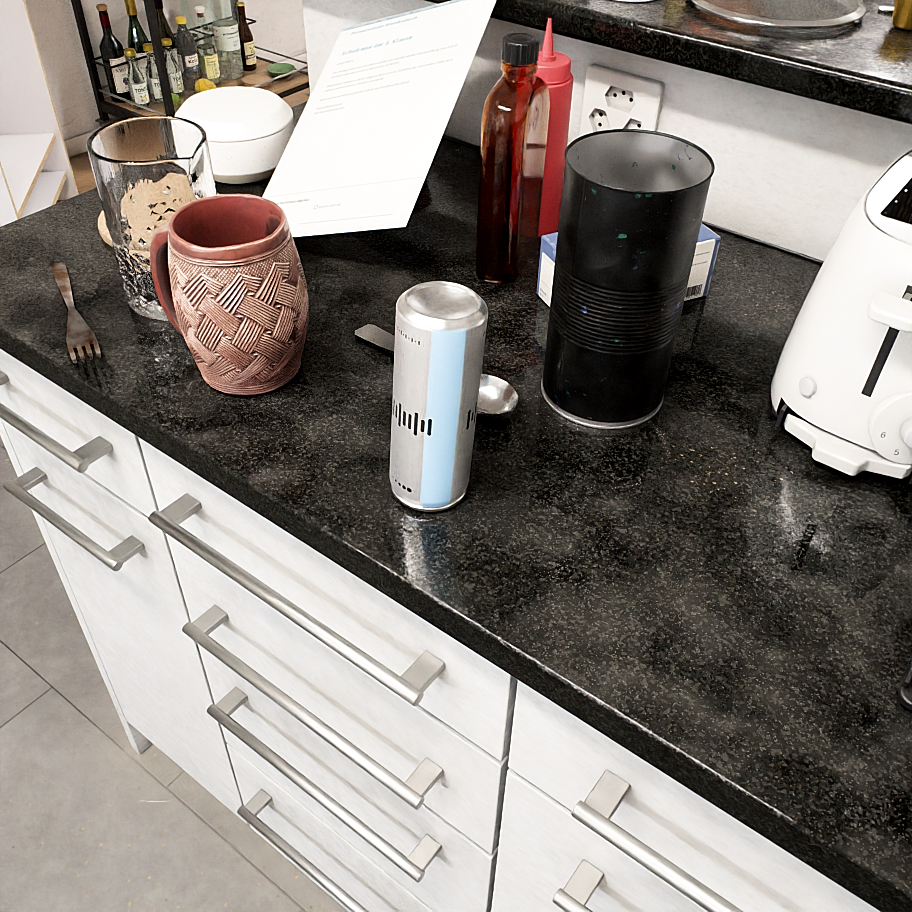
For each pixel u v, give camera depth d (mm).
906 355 614
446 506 635
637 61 917
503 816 737
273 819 1174
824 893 524
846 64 762
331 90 967
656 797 580
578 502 649
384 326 809
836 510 648
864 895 470
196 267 645
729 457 688
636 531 629
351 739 854
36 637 1633
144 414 711
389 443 692
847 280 625
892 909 462
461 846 827
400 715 756
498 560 606
